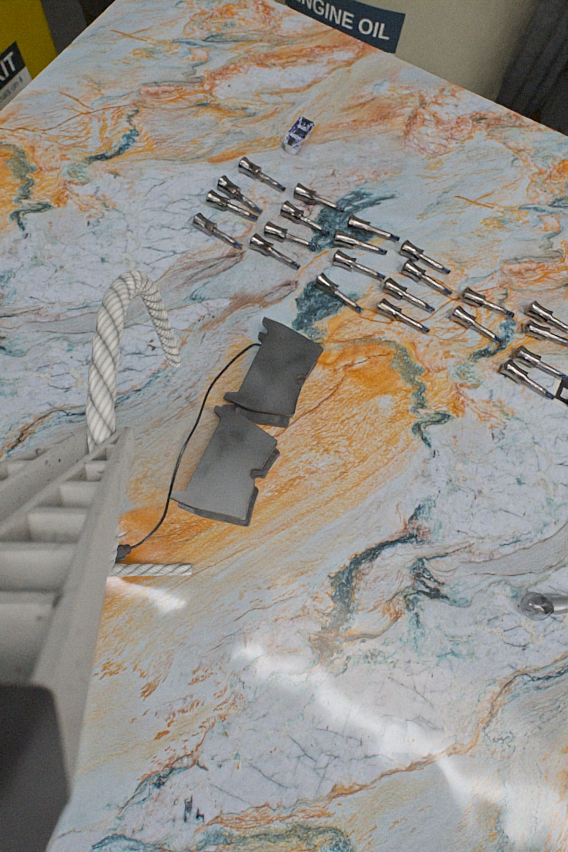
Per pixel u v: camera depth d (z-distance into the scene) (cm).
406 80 61.7
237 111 58.2
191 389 47.2
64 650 6.7
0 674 7.9
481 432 48.0
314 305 51.0
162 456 45.1
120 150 55.3
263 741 38.8
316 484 45.3
